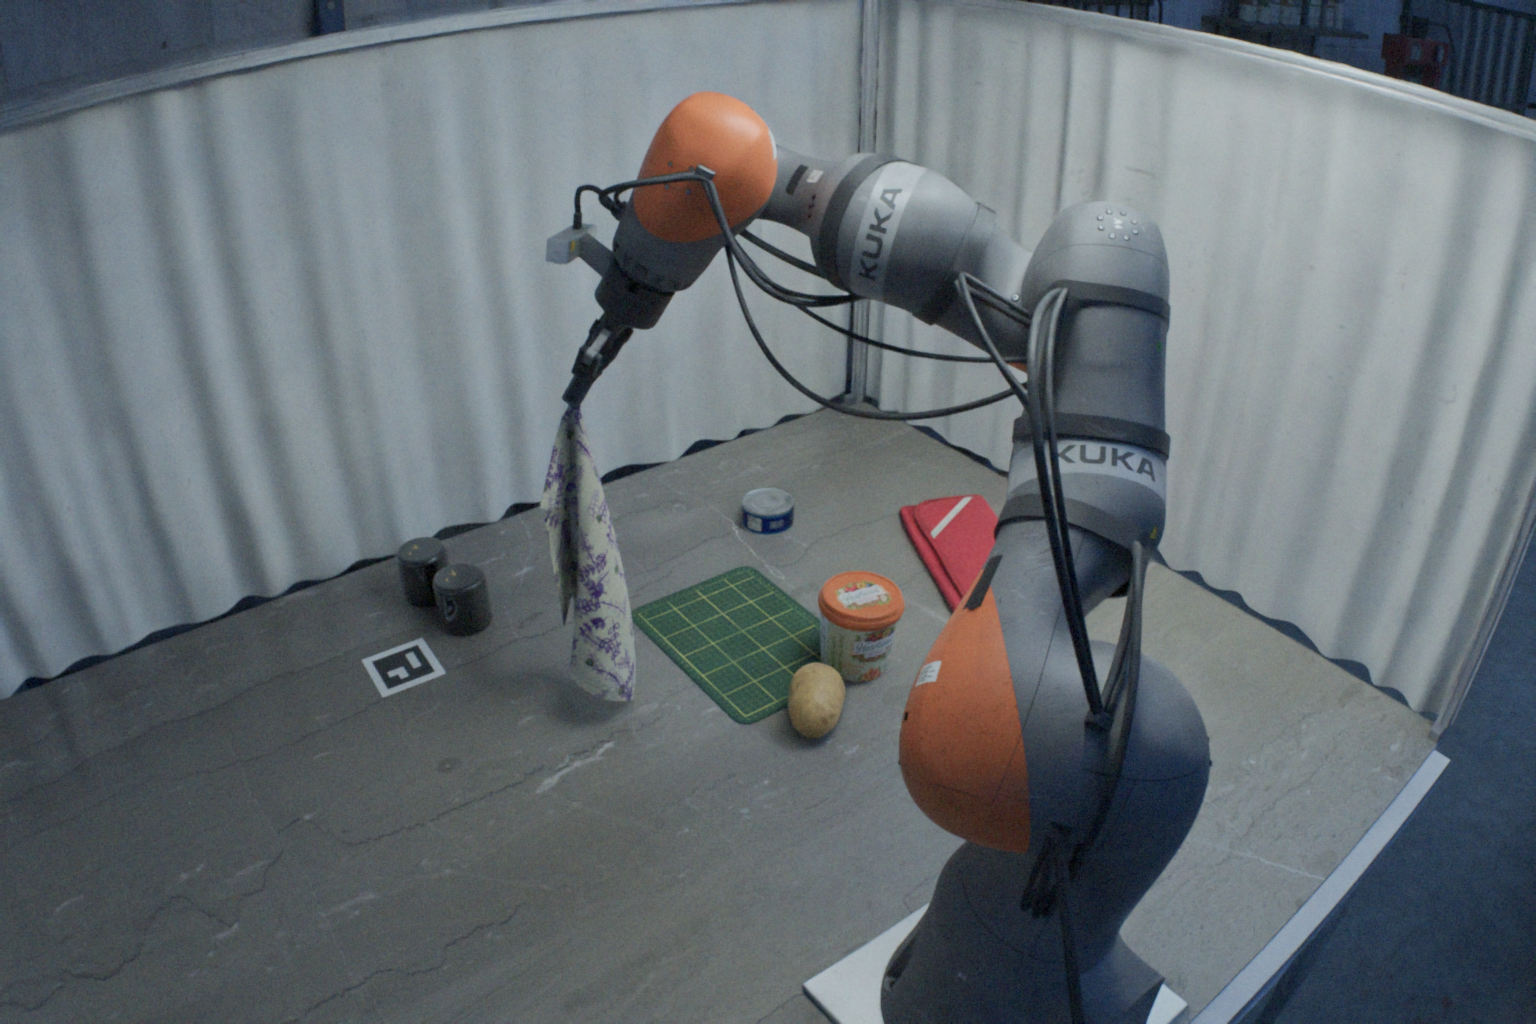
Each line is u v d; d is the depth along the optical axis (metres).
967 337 1.014
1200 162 1.401
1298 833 1.163
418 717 1.359
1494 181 1.058
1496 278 1.085
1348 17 4.072
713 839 1.192
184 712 1.340
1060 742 0.722
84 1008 0.909
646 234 1.039
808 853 1.174
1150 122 1.449
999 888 0.847
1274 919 1.055
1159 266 0.860
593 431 1.850
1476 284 1.124
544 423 1.799
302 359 1.477
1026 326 0.936
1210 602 1.578
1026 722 0.733
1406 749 1.271
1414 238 1.170
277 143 1.318
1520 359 1.093
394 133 1.422
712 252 1.065
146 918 1.030
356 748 1.302
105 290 1.234
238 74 1.241
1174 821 0.736
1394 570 1.349
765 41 1.715
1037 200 1.675
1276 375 1.418
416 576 1.535
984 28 1.629
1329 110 1.216
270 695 1.382
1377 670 1.384
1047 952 0.813
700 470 1.930
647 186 1.020
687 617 1.553
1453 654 1.277
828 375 2.145
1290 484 1.443
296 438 1.506
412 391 1.621
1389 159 1.167
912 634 1.522
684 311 1.873
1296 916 1.058
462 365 1.627
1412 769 1.237
